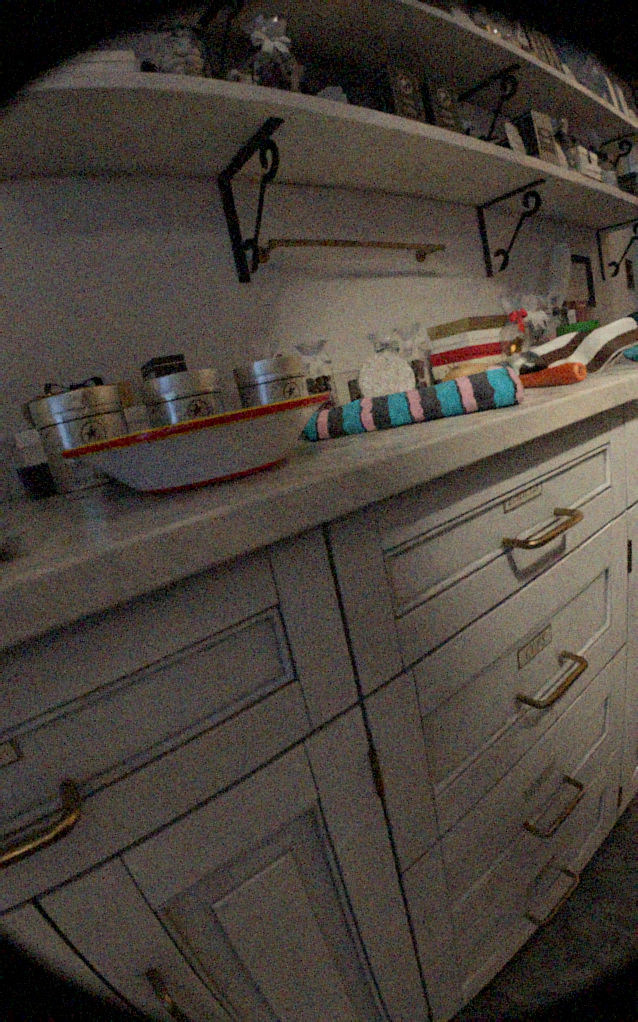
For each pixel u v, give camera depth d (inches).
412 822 16.42
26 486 22.12
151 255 27.46
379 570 14.07
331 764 13.72
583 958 25.14
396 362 27.70
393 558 14.75
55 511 15.01
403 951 17.31
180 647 10.59
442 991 19.99
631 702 29.11
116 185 25.62
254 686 12.18
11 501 23.27
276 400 21.00
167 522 9.38
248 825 12.16
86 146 21.51
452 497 15.74
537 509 19.57
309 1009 14.64
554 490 20.27
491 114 45.11
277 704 12.35
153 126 21.50
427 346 42.34
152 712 10.60
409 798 16.13
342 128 25.83
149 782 10.40
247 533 10.10
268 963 13.24
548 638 21.27
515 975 25.46
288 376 21.02
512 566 18.36
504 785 20.11
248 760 11.97
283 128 24.64
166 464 12.01
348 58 33.09
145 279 27.45
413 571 15.37
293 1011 14.17
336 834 14.18
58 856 9.22
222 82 20.27
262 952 13.05
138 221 26.71
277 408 11.69
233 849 11.95
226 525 9.79
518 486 18.07
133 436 10.77
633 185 51.14
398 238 39.03
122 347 27.18
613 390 20.09
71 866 9.40
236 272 30.88
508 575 18.26
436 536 15.87
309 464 13.36
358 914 15.30
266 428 12.33
